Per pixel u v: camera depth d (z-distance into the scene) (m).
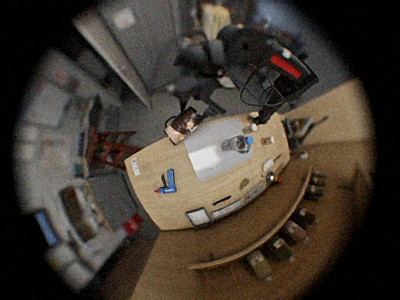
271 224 0.135
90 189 0.282
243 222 0.272
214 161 0.401
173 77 1.013
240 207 0.397
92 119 0.516
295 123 0.301
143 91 0.854
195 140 0.402
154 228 1.138
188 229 0.380
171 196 0.394
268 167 0.402
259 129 0.414
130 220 0.794
